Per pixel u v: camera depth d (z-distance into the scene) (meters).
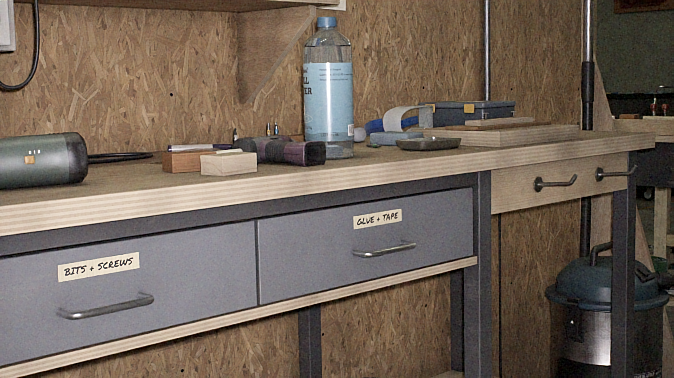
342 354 2.366
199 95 2.007
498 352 2.838
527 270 2.917
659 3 7.814
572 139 2.009
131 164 1.620
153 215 1.242
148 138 1.925
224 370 2.104
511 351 2.885
